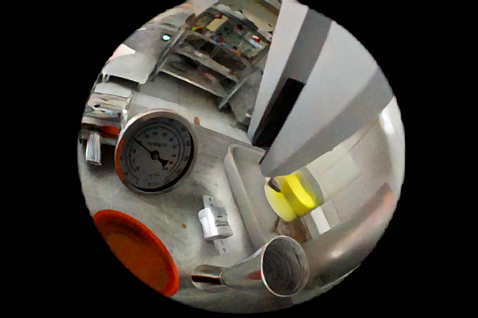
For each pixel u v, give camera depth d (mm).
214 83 2543
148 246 65
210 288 90
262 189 275
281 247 93
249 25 1662
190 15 1283
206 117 2163
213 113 2383
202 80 2357
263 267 97
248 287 62
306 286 146
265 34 1862
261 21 4988
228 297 101
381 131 284
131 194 121
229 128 2407
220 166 248
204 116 2144
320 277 137
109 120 95
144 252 60
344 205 336
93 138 84
